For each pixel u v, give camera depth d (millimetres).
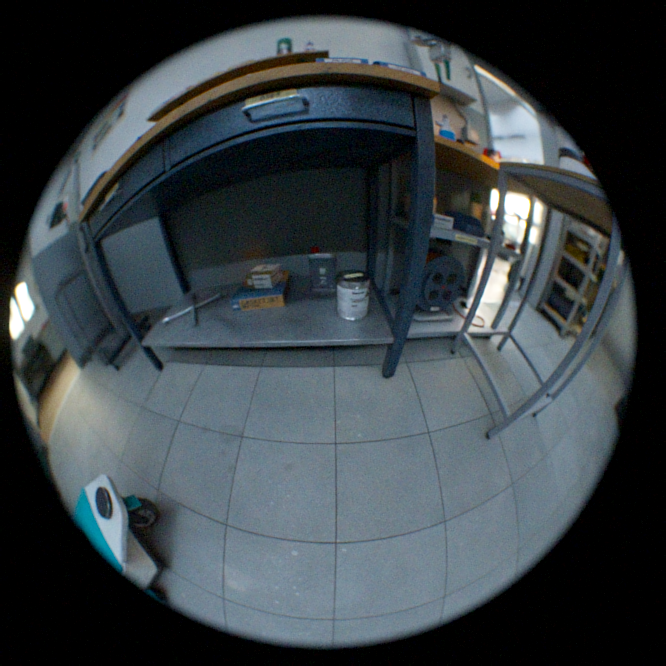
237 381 657
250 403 584
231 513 288
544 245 283
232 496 330
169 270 861
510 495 187
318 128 192
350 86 113
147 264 807
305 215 729
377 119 165
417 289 401
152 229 664
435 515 252
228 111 134
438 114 295
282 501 337
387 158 370
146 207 324
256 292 679
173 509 239
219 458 418
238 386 638
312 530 273
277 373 685
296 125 184
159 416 497
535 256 805
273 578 139
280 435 494
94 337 830
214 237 769
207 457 414
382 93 117
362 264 883
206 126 147
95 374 606
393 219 653
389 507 306
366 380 639
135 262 777
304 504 332
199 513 262
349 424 515
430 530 220
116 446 320
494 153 255
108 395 509
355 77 89
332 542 244
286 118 169
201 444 445
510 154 1033
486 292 1158
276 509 317
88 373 597
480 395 512
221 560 153
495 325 672
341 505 327
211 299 759
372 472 393
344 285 522
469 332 605
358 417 531
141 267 812
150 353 621
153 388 601
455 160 341
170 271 867
